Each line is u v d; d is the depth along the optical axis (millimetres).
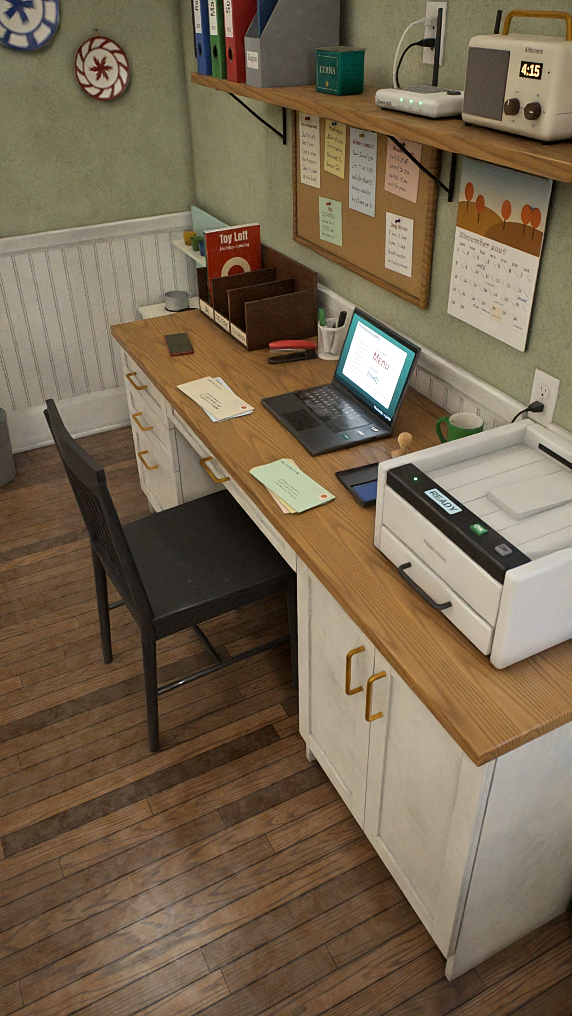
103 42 2717
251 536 2060
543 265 1552
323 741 1818
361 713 1537
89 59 2733
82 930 1665
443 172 1746
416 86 1582
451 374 1902
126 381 2611
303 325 2369
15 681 2257
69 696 2206
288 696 2190
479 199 1647
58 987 1572
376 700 1452
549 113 1196
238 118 2604
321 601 1583
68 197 2938
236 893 1725
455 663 1266
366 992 1553
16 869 1781
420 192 1820
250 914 1686
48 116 2770
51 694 2213
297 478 1725
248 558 1983
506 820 1285
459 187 1711
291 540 1565
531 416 1699
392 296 2068
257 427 1935
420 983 1565
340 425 1904
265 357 2285
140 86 2858
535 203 1509
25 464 3260
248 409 2001
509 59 1240
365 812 1674
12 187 2833
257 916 1682
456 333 1865
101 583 2141
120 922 1677
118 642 2380
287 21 1843
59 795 1940
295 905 1700
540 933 1641
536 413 1681
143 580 1919
